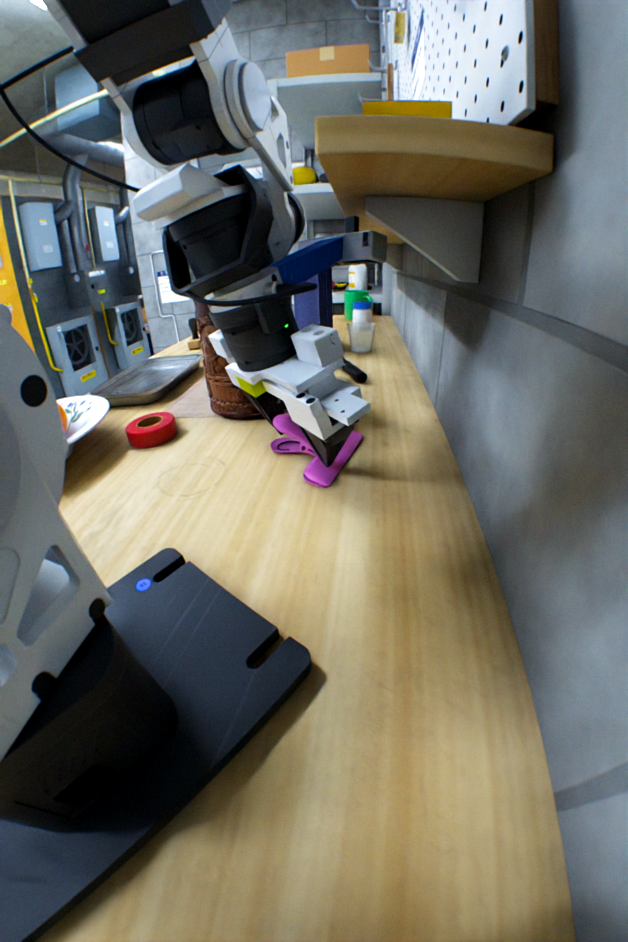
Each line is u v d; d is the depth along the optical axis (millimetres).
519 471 183
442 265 236
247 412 404
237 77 114
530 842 83
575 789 86
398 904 72
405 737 129
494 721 130
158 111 123
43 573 102
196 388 519
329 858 88
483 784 107
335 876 82
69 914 56
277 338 238
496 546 211
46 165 2309
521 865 76
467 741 124
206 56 97
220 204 169
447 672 154
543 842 81
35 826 67
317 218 1522
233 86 116
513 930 57
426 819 98
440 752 121
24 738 63
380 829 96
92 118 1256
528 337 167
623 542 94
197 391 506
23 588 70
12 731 60
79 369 2559
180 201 151
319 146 121
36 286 2048
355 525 251
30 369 73
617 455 99
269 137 162
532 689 138
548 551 145
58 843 73
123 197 2629
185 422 414
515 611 172
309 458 331
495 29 90
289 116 961
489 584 199
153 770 106
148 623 169
